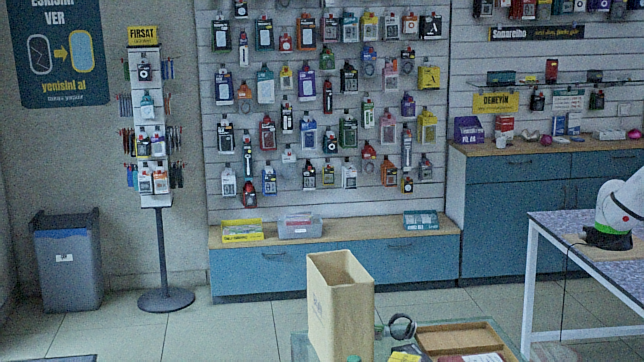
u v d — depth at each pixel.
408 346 1.679
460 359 1.658
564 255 4.348
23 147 4.107
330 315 1.565
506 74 4.205
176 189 4.296
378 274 4.213
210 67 4.109
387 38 4.064
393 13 3.994
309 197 4.403
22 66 3.986
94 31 3.987
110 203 4.265
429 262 4.237
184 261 4.427
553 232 2.916
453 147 4.325
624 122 4.553
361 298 1.573
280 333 3.829
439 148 4.431
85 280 4.075
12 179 4.148
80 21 3.963
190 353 3.635
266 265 4.102
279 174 4.337
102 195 4.245
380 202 4.475
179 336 3.815
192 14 4.035
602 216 2.675
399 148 4.396
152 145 3.859
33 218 4.014
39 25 3.940
